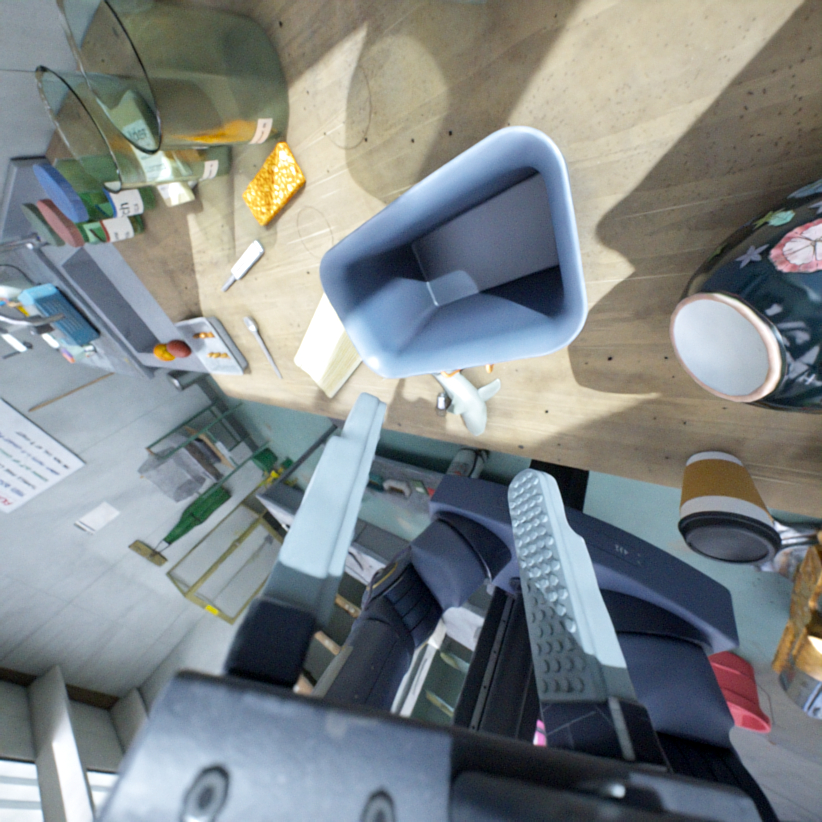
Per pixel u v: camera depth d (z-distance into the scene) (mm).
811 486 298
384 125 293
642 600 421
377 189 335
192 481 3615
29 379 2650
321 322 516
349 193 355
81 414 2945
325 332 530
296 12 273
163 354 1044
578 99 219
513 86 232
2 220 927
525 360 373
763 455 303
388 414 605
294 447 3703
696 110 196
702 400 300
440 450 2125
